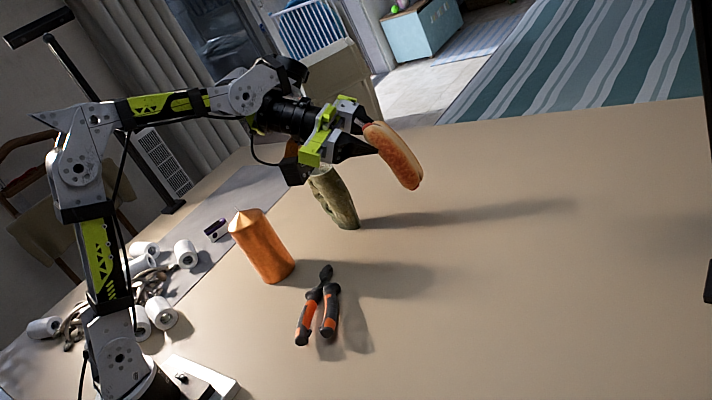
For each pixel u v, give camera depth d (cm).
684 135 80.0
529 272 70.7
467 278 75.1
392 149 77.4
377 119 327.5
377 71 439.5
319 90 309.1
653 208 70.4
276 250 94.5
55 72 246.9
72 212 63.8
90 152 64.2
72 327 115.1
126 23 254.2
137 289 120.0
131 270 122.0
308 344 78.5
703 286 57.5
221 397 74.8
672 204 69.5
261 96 77.3
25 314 237.9
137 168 276.1
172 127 275.6
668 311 56.9
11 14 233.6
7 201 218.1
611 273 64.5
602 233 70.7
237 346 85.8
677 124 82.9
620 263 65.2
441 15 419.1
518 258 73.9
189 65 279.3
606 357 55.7
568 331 60.4
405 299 77.3
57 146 66.6
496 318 66.7
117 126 66.1
